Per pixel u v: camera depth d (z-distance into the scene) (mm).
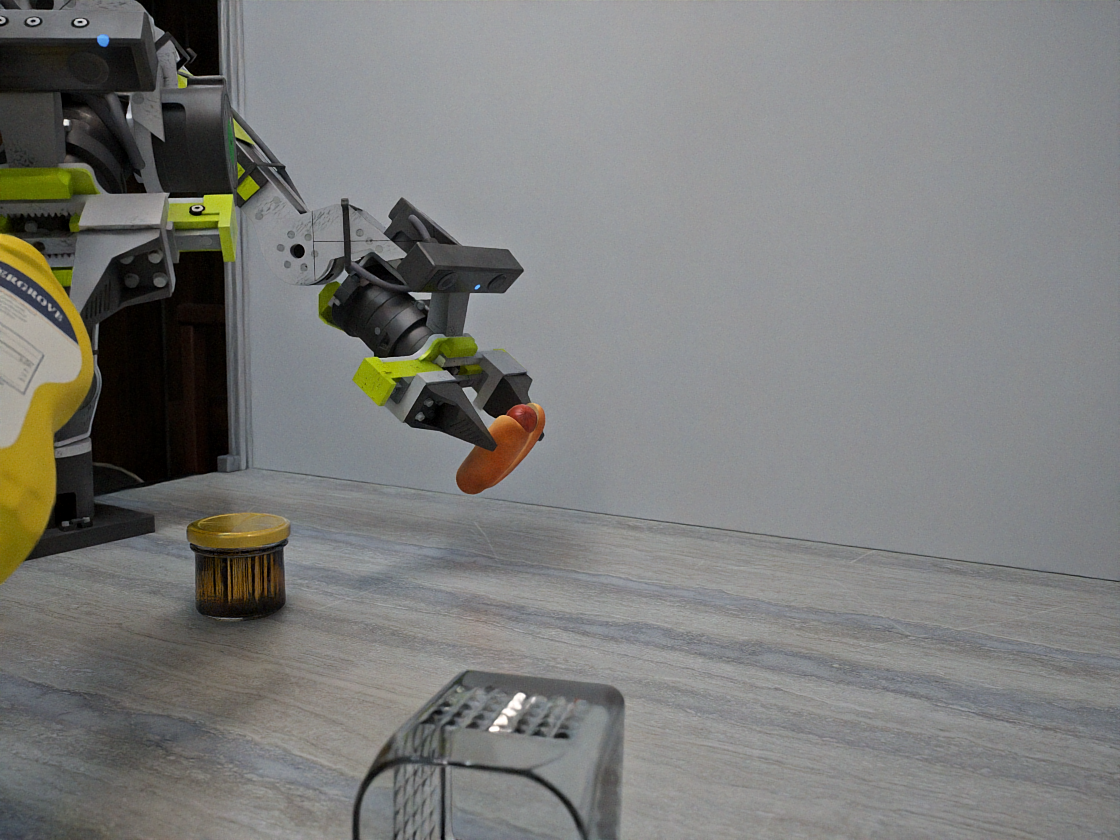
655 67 977
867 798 488
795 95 922
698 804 479
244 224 1216
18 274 438
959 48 858
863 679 633
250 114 1201
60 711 565
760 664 654
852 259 917
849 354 927
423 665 641
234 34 1179
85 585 787
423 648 670
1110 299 830
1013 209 854
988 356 876
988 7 845
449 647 672
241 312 1224
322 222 852
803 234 933
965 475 895
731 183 957
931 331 894
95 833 444
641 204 999
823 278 930
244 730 546
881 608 770
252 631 695
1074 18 819
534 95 1036
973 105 859
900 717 579
